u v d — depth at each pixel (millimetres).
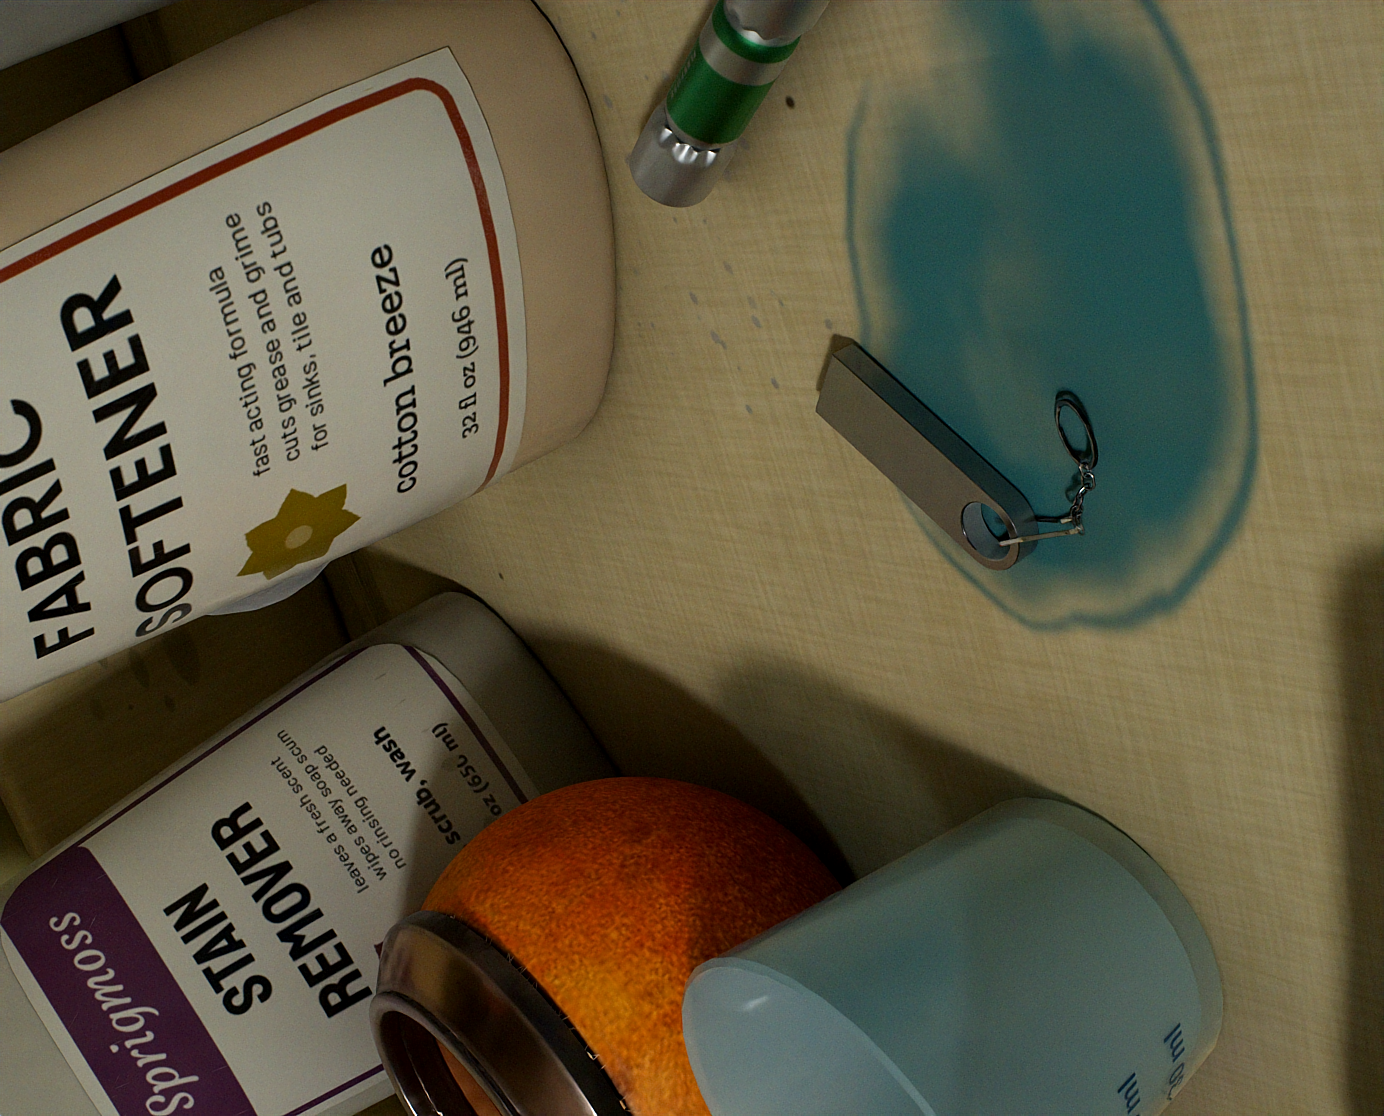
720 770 366
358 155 273
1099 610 259
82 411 257
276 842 370
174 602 291
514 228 291
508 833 327
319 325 276
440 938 311
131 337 258
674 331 309
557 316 307
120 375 259
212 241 262
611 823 320
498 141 286
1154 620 251
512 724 395
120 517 270
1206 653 246
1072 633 266
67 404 255
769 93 262
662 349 314
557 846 317
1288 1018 265
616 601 367
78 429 258
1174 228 216
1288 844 250
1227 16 196
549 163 292
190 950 356
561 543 373
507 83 286
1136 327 228
